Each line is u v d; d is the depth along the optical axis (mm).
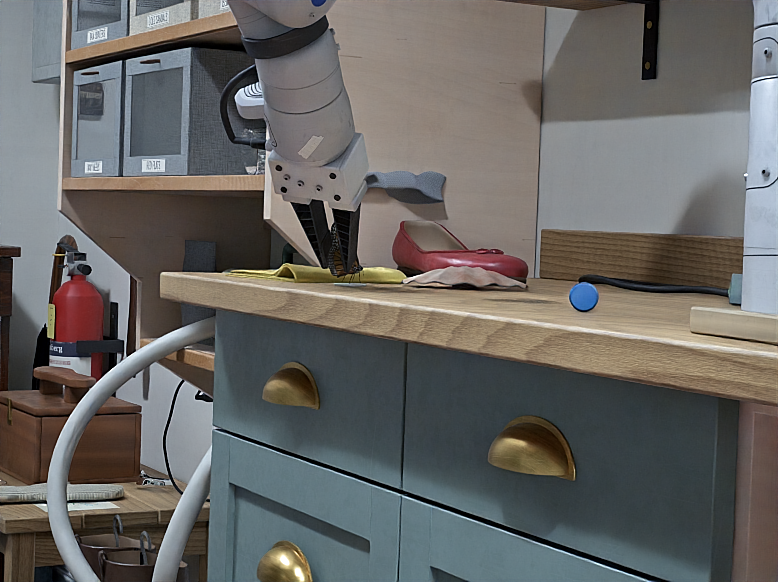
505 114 1920
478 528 1239
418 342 1204
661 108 1744
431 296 1358
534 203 1948
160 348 2360
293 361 1535
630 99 1793
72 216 2470
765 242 943
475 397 1244
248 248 2617
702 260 1657
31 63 3623
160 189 2081
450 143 1885
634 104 1787
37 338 3524
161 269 2546
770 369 866
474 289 1531
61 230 3655
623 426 1078
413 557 1327
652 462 1050
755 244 951
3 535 2592
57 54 3368
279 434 1561
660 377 949
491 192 1917
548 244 1905
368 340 1401
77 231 3551
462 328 1147
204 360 2296
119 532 2440
